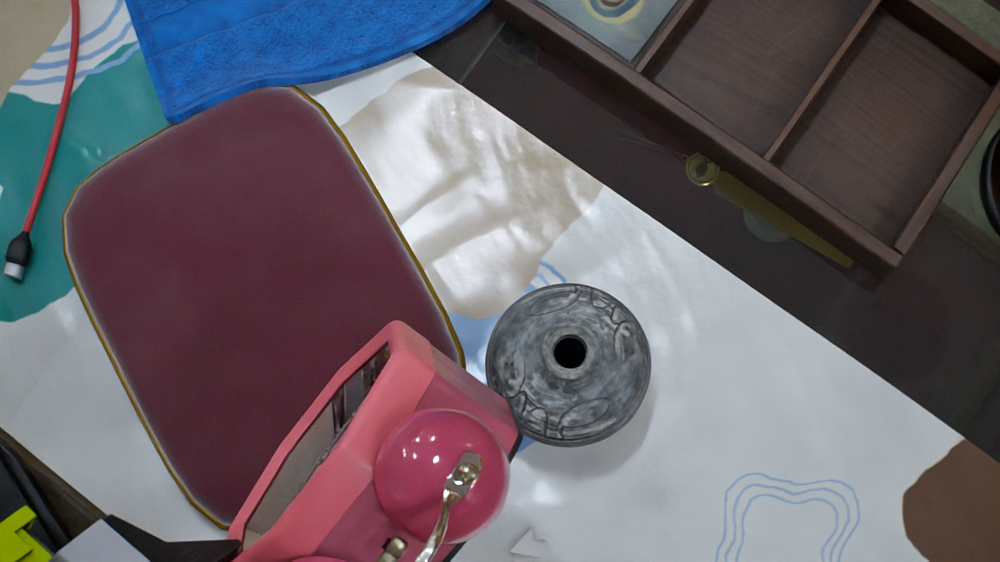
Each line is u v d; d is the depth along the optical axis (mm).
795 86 779
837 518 737
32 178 781
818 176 769
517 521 738
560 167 777
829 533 735
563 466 744
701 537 736
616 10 788
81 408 754
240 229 751
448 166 778
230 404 733
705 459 744
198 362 740
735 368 754
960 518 735
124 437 751
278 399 733
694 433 747
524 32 789
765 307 760
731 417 748
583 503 739
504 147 780
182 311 745
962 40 760
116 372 746
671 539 736
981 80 778
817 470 742
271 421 729
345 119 784
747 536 736
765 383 752
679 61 783
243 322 745
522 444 747
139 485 746
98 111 788
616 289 763
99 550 526
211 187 753
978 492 738
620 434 748
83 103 789
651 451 746
